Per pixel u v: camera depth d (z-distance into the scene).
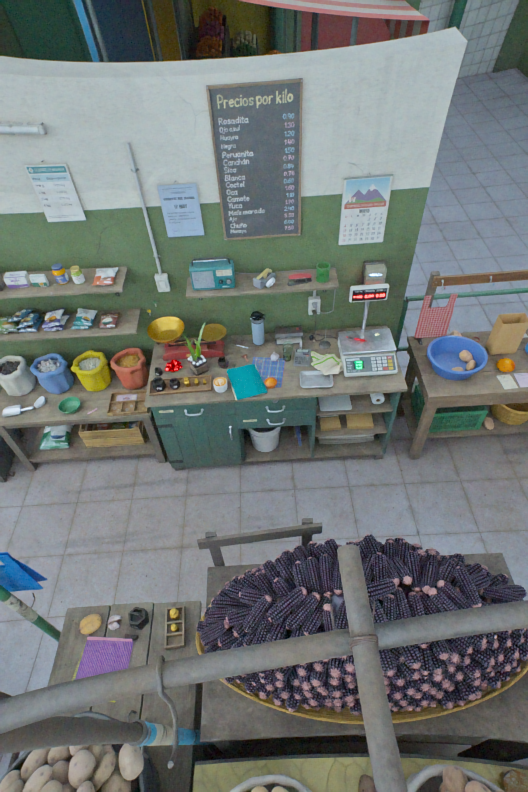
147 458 3.750
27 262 2.888
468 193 6.255
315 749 2.508
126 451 3.620
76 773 1.409
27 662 2.846
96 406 3.306
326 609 1.389
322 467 3.613
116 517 3.425
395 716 1.556
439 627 0.513
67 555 3.257
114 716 1.847
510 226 5.681
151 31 4.345
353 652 0.485
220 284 2.857
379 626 0.516
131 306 3.155
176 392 3.009
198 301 3.142
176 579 3.108
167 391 3.027
